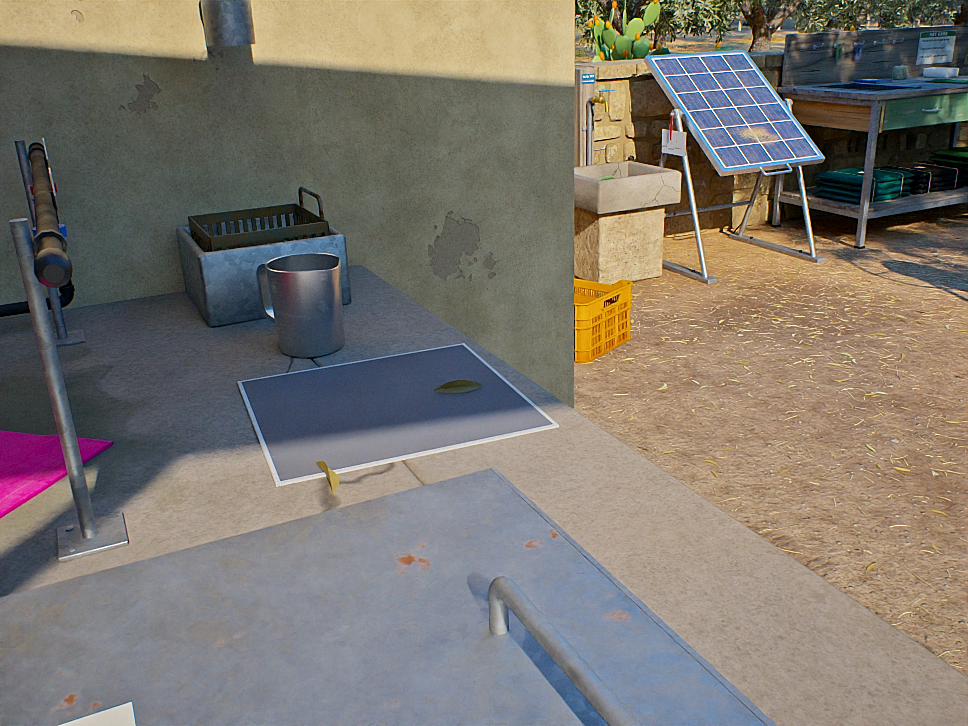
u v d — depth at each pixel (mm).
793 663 542
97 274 1301
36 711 481
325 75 1356
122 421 912
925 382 3307
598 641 519
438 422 878
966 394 3196
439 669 501
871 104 4861
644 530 687
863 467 2717
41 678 506
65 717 476
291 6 1303
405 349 1081
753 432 2968
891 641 558
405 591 571
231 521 720
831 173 5318
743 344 3743
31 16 1166
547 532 630
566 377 1740
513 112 1513
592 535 683
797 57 5378
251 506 742
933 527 2397
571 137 1577
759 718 459
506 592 501
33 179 876
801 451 2830
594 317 3596
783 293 4389
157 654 522
